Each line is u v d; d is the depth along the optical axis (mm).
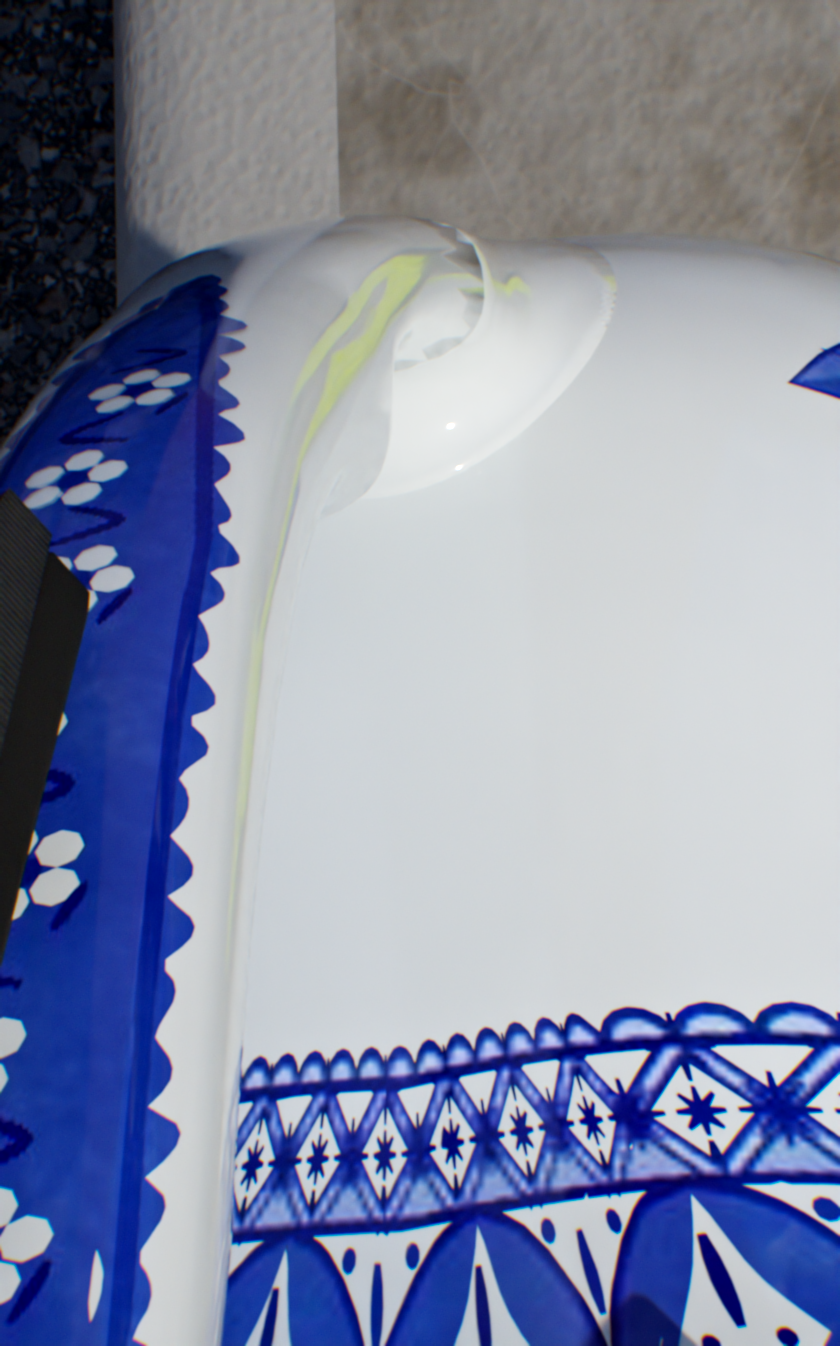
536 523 143
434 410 145
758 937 134
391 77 302
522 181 297
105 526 103
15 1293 85
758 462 144
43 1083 88
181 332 115
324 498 113
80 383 112
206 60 307
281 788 139
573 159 296
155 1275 85
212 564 102
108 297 1126
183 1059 89
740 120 293
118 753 95
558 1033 132
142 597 100
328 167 302
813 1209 128
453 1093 132
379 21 303
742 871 135
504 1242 128
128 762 95
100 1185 86
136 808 94
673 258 155
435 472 145
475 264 142
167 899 92
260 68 305
